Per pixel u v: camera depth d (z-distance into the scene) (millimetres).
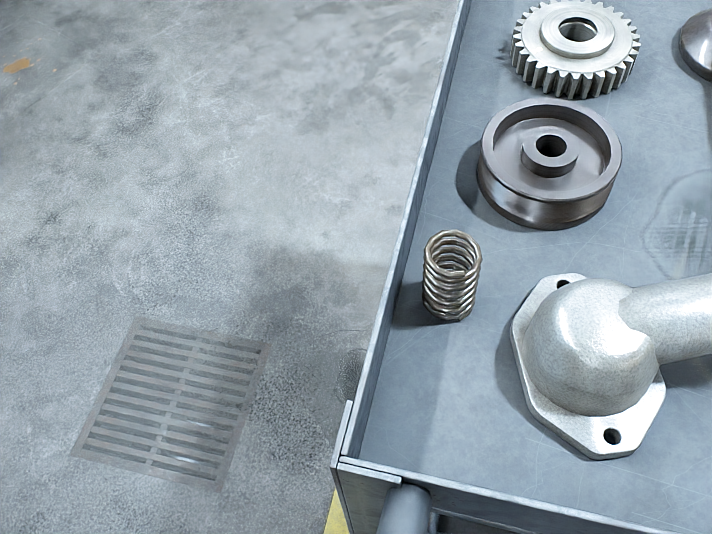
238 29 1900
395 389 439
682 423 417
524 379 427
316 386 1311
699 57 567
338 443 371
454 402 432
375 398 437
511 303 468
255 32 1889
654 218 500
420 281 482
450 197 521
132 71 1830
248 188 1587
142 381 1337
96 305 1437
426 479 358
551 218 491
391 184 1572
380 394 438
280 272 1457
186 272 1470
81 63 1859
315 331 1375
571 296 398
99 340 1392
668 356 388
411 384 440
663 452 408
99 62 1857
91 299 1446
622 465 405
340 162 1615
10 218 1578
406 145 1634
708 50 564
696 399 425
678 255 481
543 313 407
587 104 566
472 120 563
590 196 472
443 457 414
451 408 430
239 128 1694
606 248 488
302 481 1214
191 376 1337
